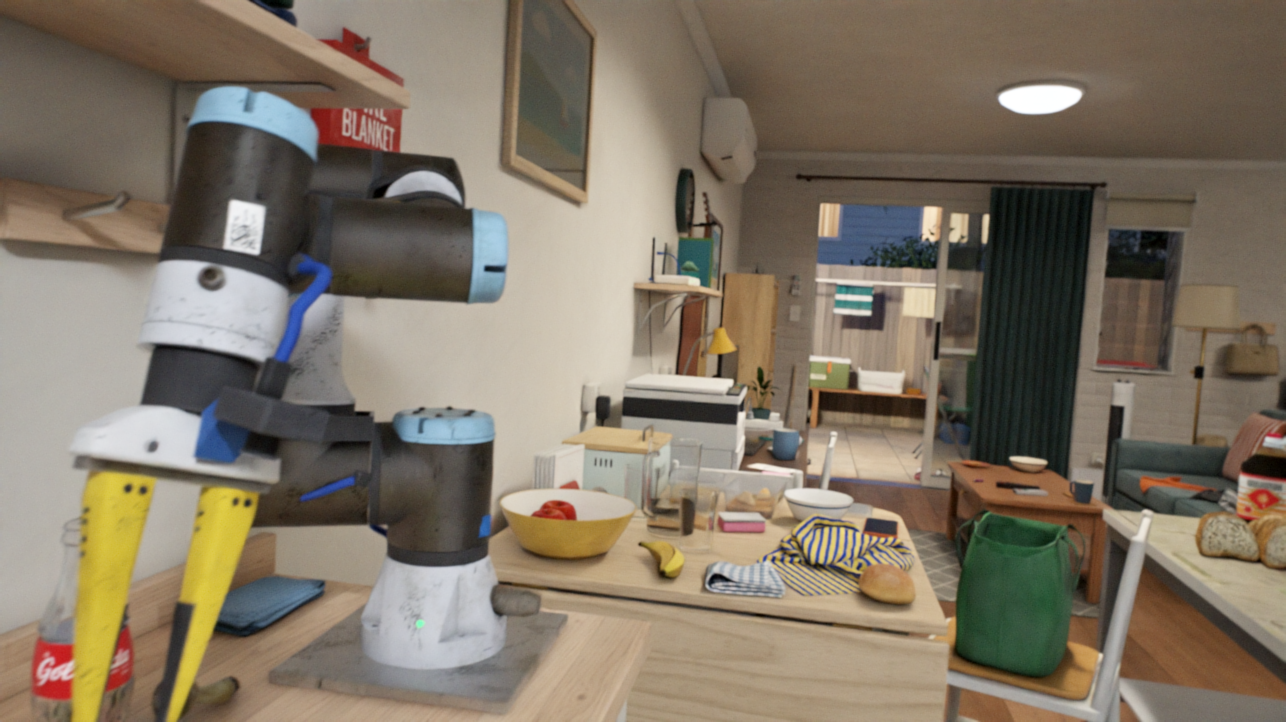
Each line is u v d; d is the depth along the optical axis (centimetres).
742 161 444.8
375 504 71.5
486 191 154.1
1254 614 156.9
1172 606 386.2
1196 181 581.4
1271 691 298.2
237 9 59.7
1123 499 483.8
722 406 238.5
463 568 73.9
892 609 135.2
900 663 129.3
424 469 72.1
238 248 42.3
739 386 260.3
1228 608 163.6
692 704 135.9
